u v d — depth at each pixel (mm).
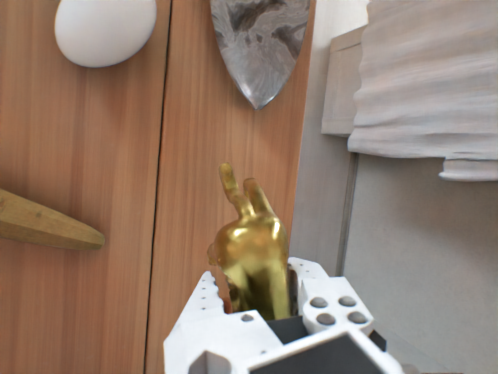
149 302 230
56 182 198
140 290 225
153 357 234
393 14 1023
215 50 224
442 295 1192
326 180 1570
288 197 259
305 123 1490
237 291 154
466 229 1128
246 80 224
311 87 1479
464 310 1120
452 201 1177
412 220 1321
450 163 832
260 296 147
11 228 173
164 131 218
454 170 828
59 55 191
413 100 964
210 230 239
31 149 191
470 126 786
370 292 1499
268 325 119
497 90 764
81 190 204
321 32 1464
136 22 169
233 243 148
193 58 219
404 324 1329
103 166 207
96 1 159
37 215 179
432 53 892
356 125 1141
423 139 901
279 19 232
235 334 108
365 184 1563
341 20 1495
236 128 236
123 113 207
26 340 202
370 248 1513
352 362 71
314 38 1455
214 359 100
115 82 203
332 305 116
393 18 1007
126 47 174
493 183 1059
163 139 219
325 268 1632
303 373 71
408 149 944
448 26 854
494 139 741
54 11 187
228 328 111
